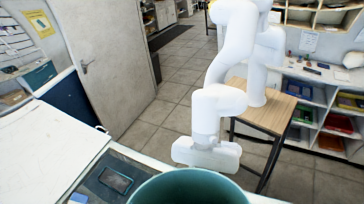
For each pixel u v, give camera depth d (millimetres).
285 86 1598
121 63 1995
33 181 729
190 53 3806
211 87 557
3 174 782
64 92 1576
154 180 461
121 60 1983
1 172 794
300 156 1719
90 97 1708
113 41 1799
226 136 2077
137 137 2210
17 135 1008
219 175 444
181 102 2617
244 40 468
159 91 2879
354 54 1159
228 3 471
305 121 1554
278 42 645
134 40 2082
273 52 726
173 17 5507
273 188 1522
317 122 1549
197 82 2950
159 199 508
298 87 1561
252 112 901
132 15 1925
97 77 1735
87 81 1631
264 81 852
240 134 2037
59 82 1497
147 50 2396
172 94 2781
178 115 2425
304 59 1418
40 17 2574
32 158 841
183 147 540
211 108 468
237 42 471
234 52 487
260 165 1736
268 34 650
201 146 536
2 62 2333
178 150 562
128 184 692
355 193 1350
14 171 787
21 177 754
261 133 1821
